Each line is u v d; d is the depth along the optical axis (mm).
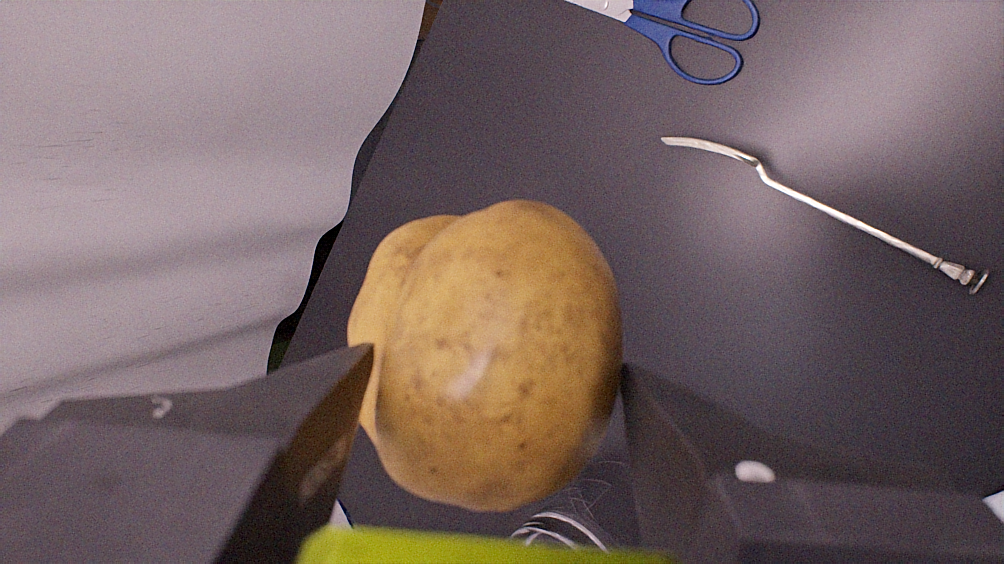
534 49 399
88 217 386
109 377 540
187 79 358
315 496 102
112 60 320
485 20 419
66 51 302
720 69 329
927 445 302
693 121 344
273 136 447
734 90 327
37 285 404
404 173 498
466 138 450
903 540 73
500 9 410
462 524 539
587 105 384
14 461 75
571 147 397
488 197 448
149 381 583
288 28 380
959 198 274
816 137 307
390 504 602
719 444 95
